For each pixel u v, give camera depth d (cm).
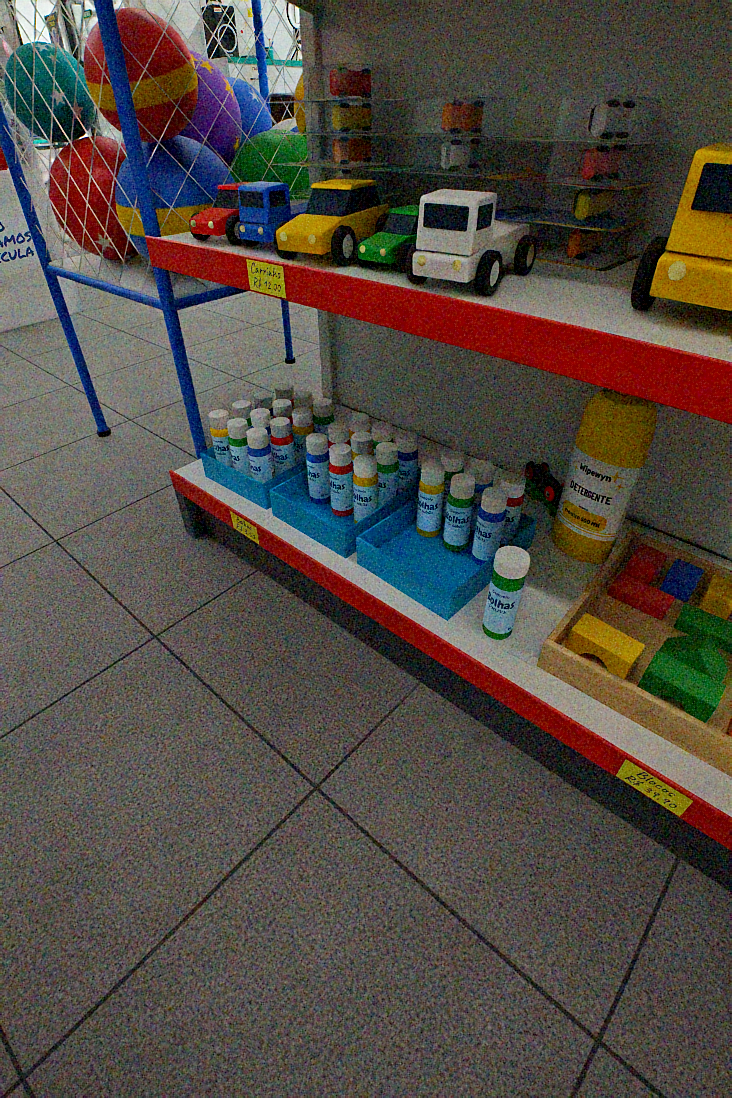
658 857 54.3
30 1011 44.8
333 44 71.9
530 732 60.8
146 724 67.0
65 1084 41.1
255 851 55.4
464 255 44.0
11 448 122.4
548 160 61.9
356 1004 45.4
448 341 46.5
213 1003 45.5
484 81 62.0
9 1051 42.6
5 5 396.4
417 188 74.5
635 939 48.8
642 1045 42.8
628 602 63.4
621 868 53.6
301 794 60.1
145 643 77.2
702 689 50.5
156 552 93.0
